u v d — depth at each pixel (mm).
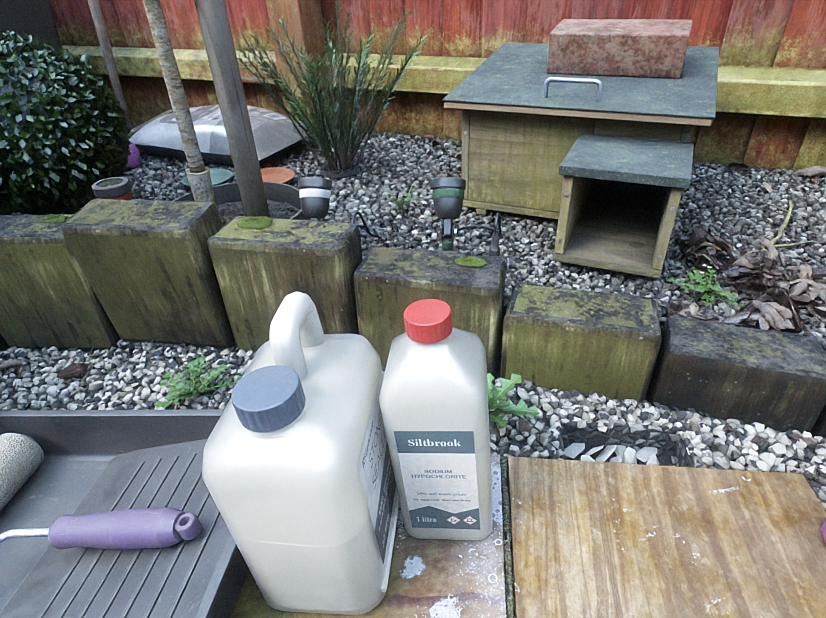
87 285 781
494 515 497
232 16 1491
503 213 996
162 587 427
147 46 1678
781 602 423
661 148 760
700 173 1115
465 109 895
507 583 446
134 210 726
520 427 624
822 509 491
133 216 713
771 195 1011
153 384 732
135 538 447
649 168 696
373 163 1265
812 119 1059
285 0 1287
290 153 1349
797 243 837
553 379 681
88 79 917
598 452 638
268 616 442
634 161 721
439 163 1239
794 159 1116
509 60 1002
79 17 1722
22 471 575
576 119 829
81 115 880
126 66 1685
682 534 475
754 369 588
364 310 704
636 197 962
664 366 628
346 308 711
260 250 687
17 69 820
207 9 763
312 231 708
